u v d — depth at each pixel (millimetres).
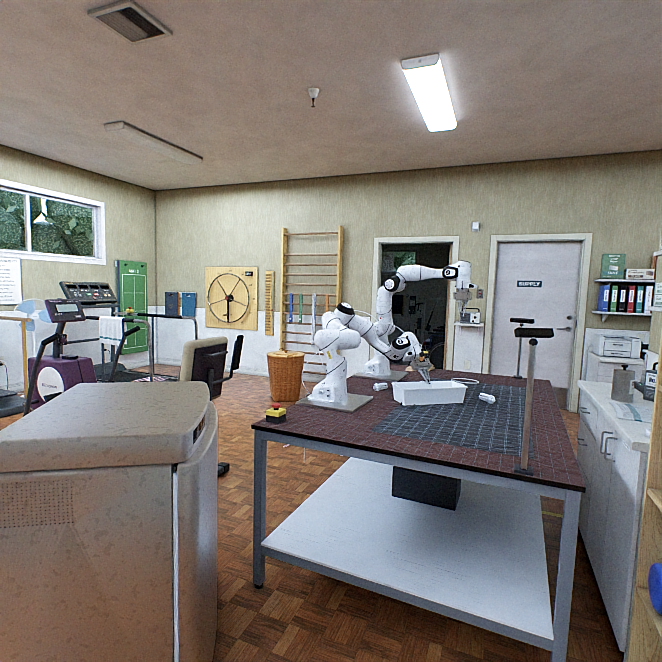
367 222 5935
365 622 1805
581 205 4946
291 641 1698
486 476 1514
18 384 5407
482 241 5386
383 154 5051
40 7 2512
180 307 7298
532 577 1770
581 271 5000
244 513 2647
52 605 1212
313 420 1998
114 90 3566
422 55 2912
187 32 2720
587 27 2560
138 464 1234
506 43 2746
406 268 2900
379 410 2195
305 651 1653
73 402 1543
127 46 2900
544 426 2003
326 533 2048
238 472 3229
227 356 7011
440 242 5599
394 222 5791
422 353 2450
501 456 1619
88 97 3715
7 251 5179
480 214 5369
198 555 1312
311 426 1911
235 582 2028
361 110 3830
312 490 2973
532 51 2828
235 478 3127
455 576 1763
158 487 1237
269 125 4244
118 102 3801
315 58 2986
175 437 1247
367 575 1754
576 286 5115
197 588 1318
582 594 2010
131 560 1243
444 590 1678
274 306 6607
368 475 2702
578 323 5044
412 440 1766
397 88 3396
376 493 2465
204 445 1408
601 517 1942
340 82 3323
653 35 2620
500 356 5504
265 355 6732
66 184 5841
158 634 1282
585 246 4954
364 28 2629
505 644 1711
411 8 2431
